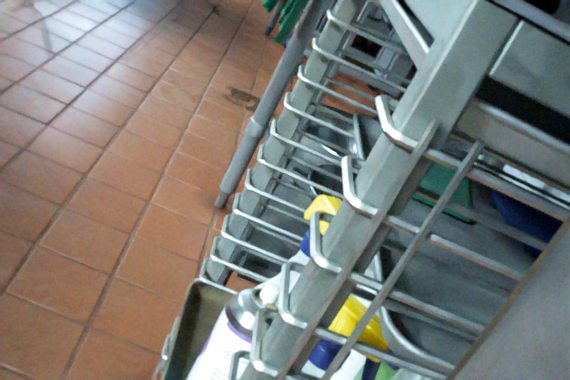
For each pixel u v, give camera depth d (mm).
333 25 775
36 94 1783
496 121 342
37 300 1127
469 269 607
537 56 294
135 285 1287
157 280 1329
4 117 1605
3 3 2263
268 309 424
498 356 143
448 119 309
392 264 547
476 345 175
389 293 346
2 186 1361
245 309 613
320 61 795
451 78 300
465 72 298
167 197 1626
